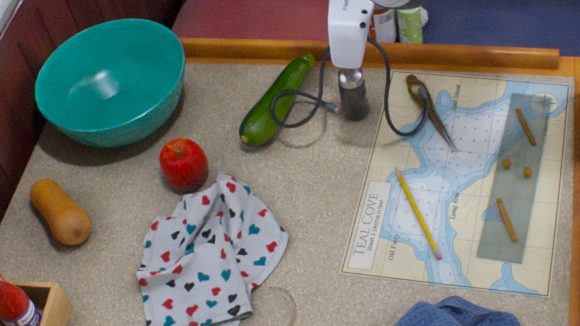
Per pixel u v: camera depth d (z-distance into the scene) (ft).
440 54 4.801
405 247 4.172
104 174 4.728
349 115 4.667
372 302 4.020
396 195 4.363
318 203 4.406
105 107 5.010
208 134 4.793
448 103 4.676
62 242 4.377
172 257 4.319
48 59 4.864
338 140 4.634
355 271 4.132
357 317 3.984
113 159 4.785
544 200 4.212
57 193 4.492
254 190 4.514
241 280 4.124
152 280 4.178
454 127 4.571
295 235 4.309
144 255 4.355
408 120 4.645
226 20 6.035
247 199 4.420
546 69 4.724
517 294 3.926
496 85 4.704
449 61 4.824
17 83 4.851
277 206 4.431
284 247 4.253
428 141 4.540
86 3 5.565
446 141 4.511
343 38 3.896
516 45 6.120
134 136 4.609
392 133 4.607
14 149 4.859
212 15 6.100
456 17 6.302
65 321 4.156
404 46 4.833
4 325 4.056
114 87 5.071
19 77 4.867
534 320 3.835
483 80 4.739
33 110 5.033
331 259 4.195
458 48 4.766
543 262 4.005
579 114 4.502
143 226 4.476
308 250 4.245
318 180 4.493
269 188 4.508
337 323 3.980
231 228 4.306
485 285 3.981
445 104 4.675
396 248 4.176
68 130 4.523
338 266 4.165
